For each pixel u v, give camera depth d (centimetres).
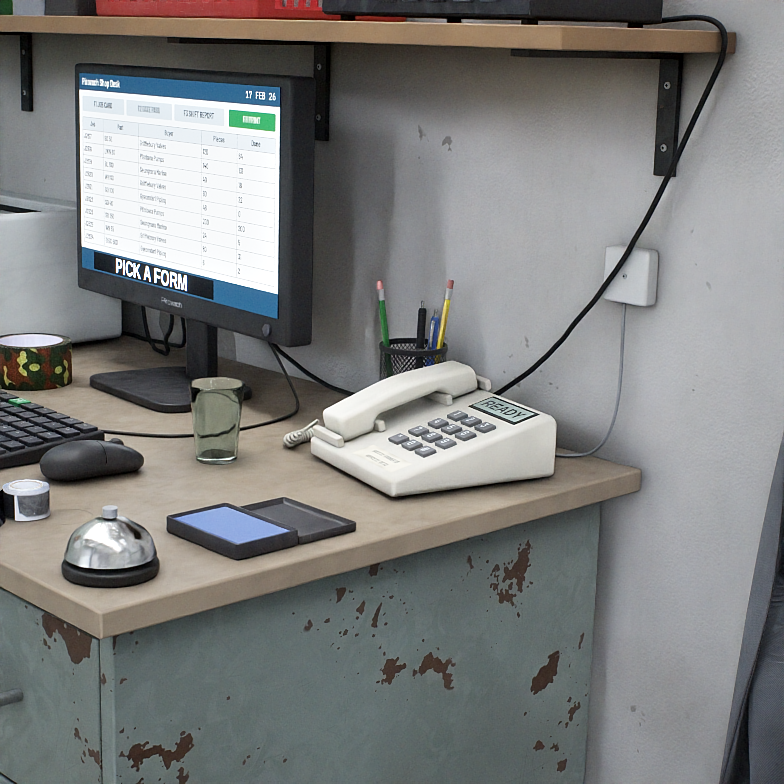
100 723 137.8
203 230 196.3
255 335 190.5
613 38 148.3
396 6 161.6
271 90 181.7
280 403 202.3
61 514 154.5
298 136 180.8
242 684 145.3
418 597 159.3
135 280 210.7
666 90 167.6
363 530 152.1
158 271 205.7
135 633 135.9
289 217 182.4
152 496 161.2
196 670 141.3
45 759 145.6
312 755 153.1
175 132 198.6
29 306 226.3
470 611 165.2
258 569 140.4
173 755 141.2
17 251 223.3
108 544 134.7
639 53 161.4
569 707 179.8
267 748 148.9
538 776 178.2
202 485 165.5
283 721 149.7
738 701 159.1
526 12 149.1
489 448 165.5
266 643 146.4
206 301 197.9
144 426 189.0
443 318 191.4
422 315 193.4
